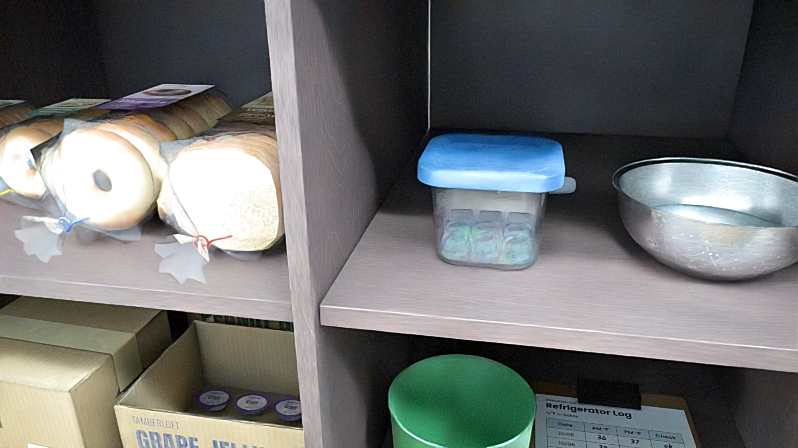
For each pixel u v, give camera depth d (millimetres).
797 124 753
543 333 500
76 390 750
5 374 768
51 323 874
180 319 1165
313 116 492
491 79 1045
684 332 488
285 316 543
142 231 683
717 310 517
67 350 816
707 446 848
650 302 531
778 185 615
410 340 1058
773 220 615
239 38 1102
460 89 1061
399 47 806
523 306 527
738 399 884
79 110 781
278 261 611
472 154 601
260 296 547
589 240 649
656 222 539
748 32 941
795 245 509
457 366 763
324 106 518
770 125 835
